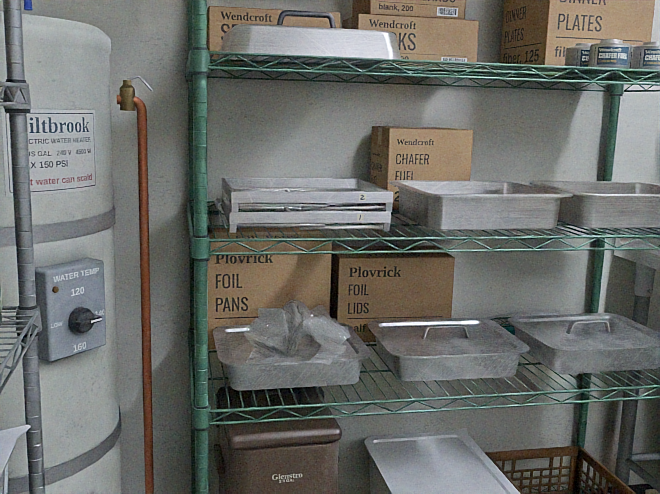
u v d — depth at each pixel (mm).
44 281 1293
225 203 1550
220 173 1899
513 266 2118
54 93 1297
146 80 1818
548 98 2039
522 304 2148
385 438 2018
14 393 1332
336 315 1846
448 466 1883
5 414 1329
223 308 1763
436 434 2052
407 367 1594
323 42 1382
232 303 1765
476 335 1745
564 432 2263
